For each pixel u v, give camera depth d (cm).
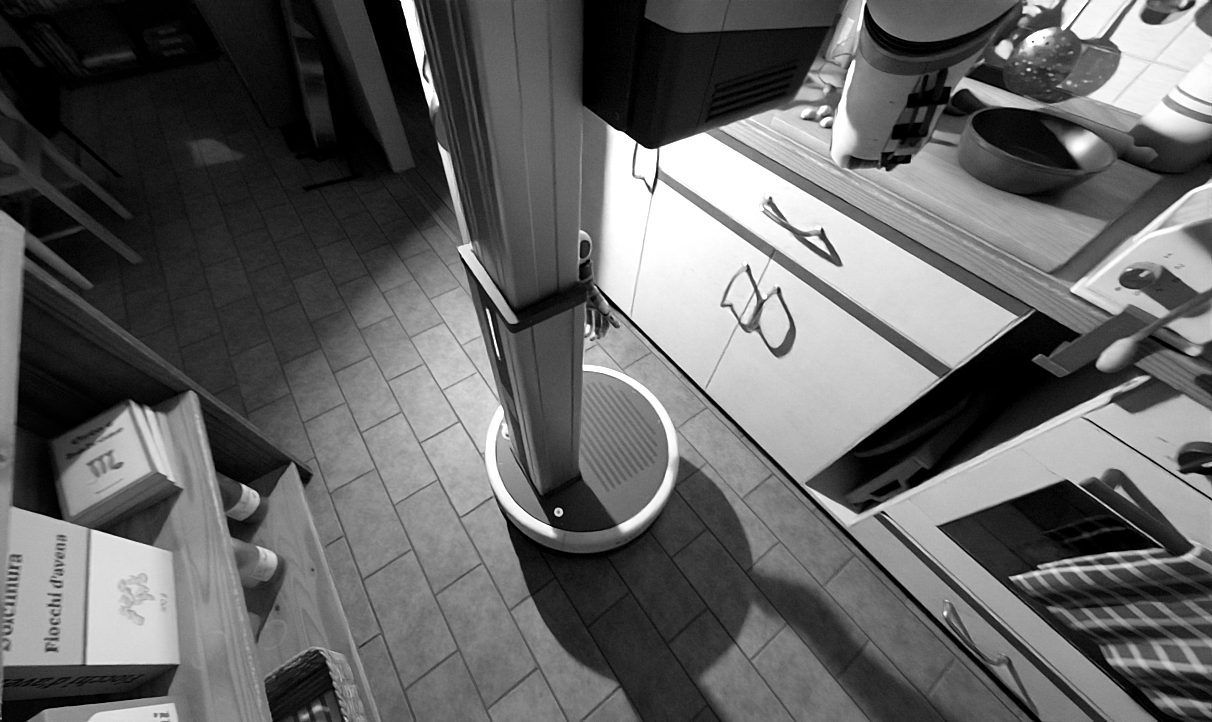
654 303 141.2
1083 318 56.0
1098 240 62.9
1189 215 49.0
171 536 74.0
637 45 30.1
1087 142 66.8
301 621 101.3
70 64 276.7
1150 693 66.3
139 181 224.4
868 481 113.3
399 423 144.9
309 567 108.0
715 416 147.8
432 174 230.9
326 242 198.0
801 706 102.6
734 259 103.4
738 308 110.1
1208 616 56.5
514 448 107.9
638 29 29.4
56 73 274.2
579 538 99.3
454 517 127.2
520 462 106.8
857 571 119.8
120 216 207.5
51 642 48.9
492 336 63.3
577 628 111.3
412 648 108.4
